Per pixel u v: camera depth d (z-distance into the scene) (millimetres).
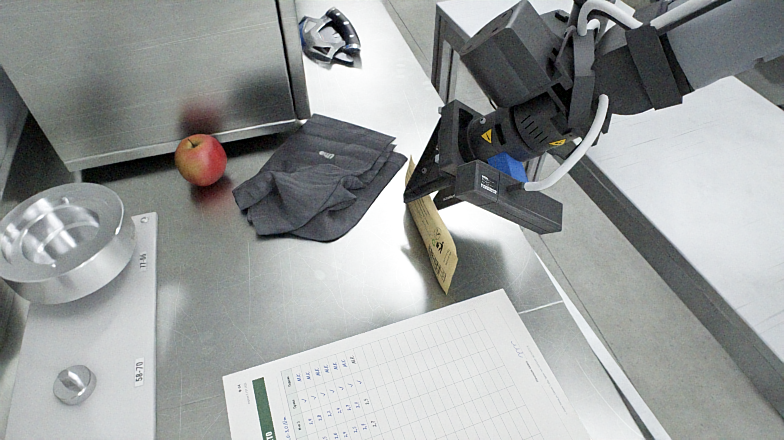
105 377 455
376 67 820
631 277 1611
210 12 537
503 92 419
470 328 501
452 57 962
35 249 496
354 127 710
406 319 507
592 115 402
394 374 468
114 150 624
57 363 463
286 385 460
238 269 548
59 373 428
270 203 606
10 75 519
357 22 921
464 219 600
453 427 436
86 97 563
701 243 535
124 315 499
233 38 566
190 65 574
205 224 591
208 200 617
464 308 516
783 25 304
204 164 596
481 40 408
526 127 441
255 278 540
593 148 639
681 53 339
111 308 504
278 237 579
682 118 684
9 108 653
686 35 331
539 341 493
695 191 589
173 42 548
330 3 973
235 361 476
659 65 353
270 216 588
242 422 437
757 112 697
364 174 643
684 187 593
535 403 450
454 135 478
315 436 430
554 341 493
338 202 581
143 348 475
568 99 424
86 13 499
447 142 479
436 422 439
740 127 673
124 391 446
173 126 625
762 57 327
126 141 620
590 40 389
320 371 469
